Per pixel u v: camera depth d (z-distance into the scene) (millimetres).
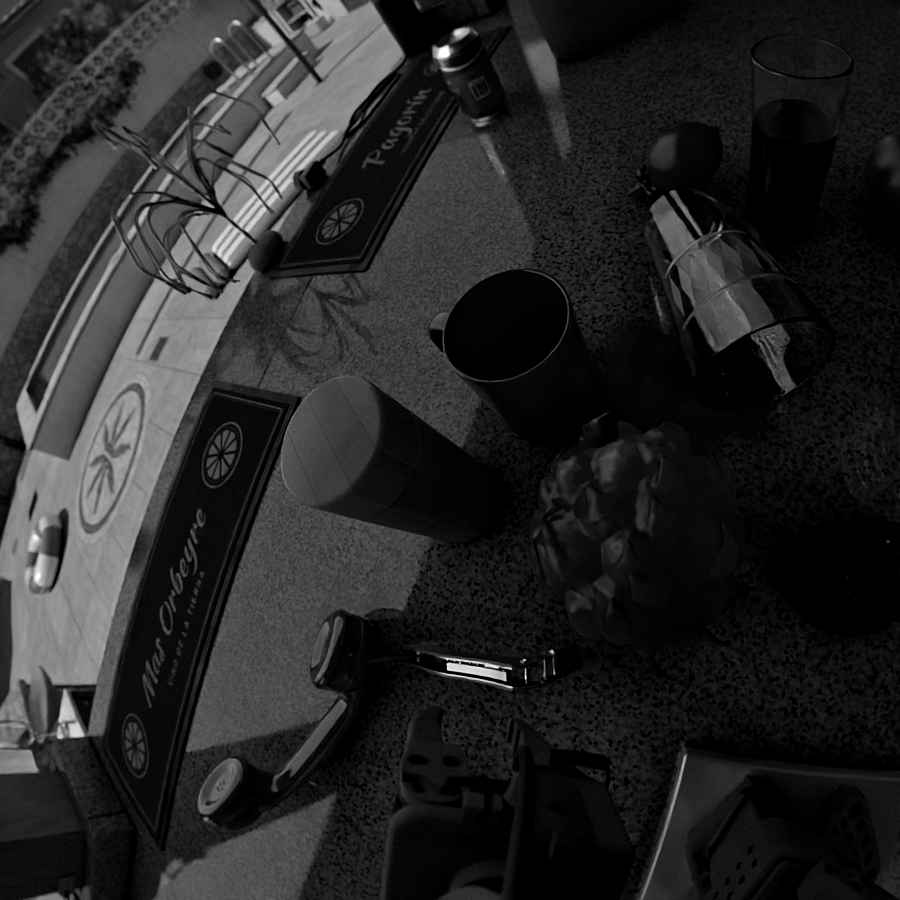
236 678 362
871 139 238
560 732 229
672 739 199
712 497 164
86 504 2997
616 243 329
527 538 284
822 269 239
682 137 257
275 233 591
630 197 338
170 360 2915
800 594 173
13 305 5007
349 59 3942
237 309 606
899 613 141
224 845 301
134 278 3918
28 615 3257
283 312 531
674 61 374
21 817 283
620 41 432
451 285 399
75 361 3576
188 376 2638
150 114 5935
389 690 290
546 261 356
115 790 405
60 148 4791
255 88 4343
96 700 485
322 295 500
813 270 243
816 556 166
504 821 79
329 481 181
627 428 197
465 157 471
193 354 2719
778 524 212
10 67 5123
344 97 3346
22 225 4708
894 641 158
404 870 77
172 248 4142
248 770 256
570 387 245
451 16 669
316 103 3690
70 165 5103
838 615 156
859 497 192
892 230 216
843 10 281
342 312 467
